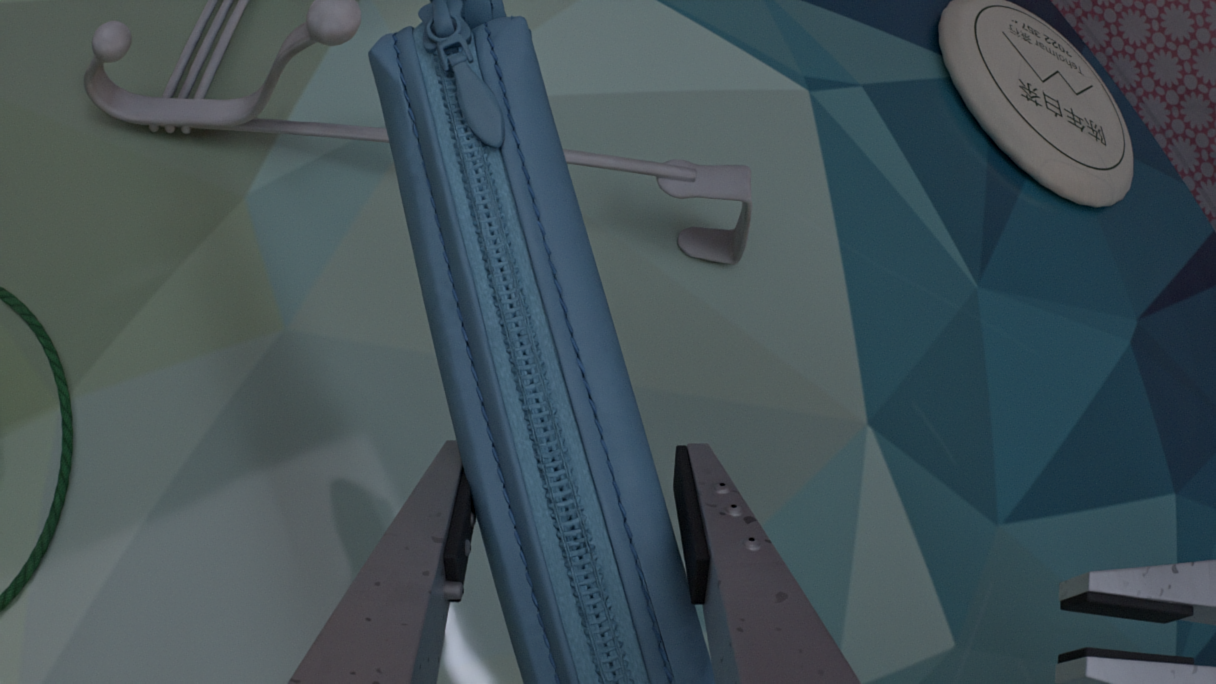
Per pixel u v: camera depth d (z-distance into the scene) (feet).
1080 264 1.569
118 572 0.818
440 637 0.377
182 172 1.031
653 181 1.273
